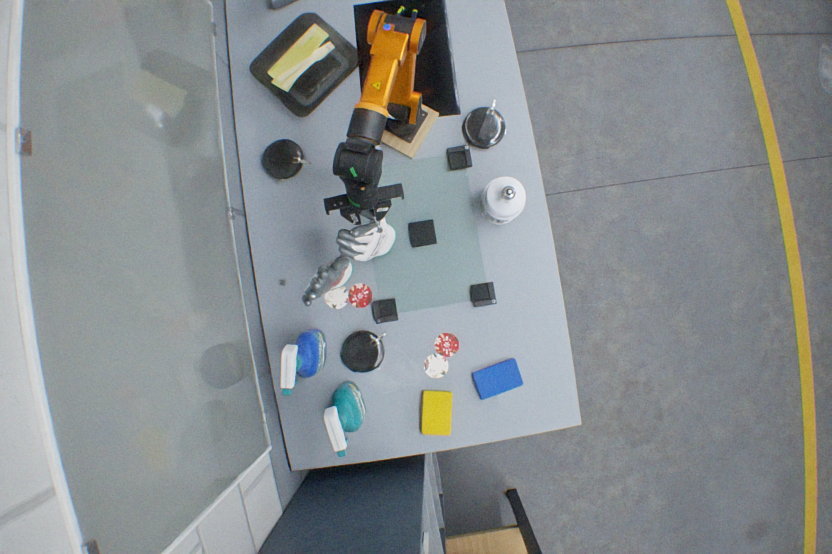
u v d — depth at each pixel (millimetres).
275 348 1291
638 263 2196
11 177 477
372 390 1289
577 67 2213
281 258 1295
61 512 470
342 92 1304
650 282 2194
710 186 2203
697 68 2214
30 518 423
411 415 1288
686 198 2202
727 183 2203
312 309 1293
